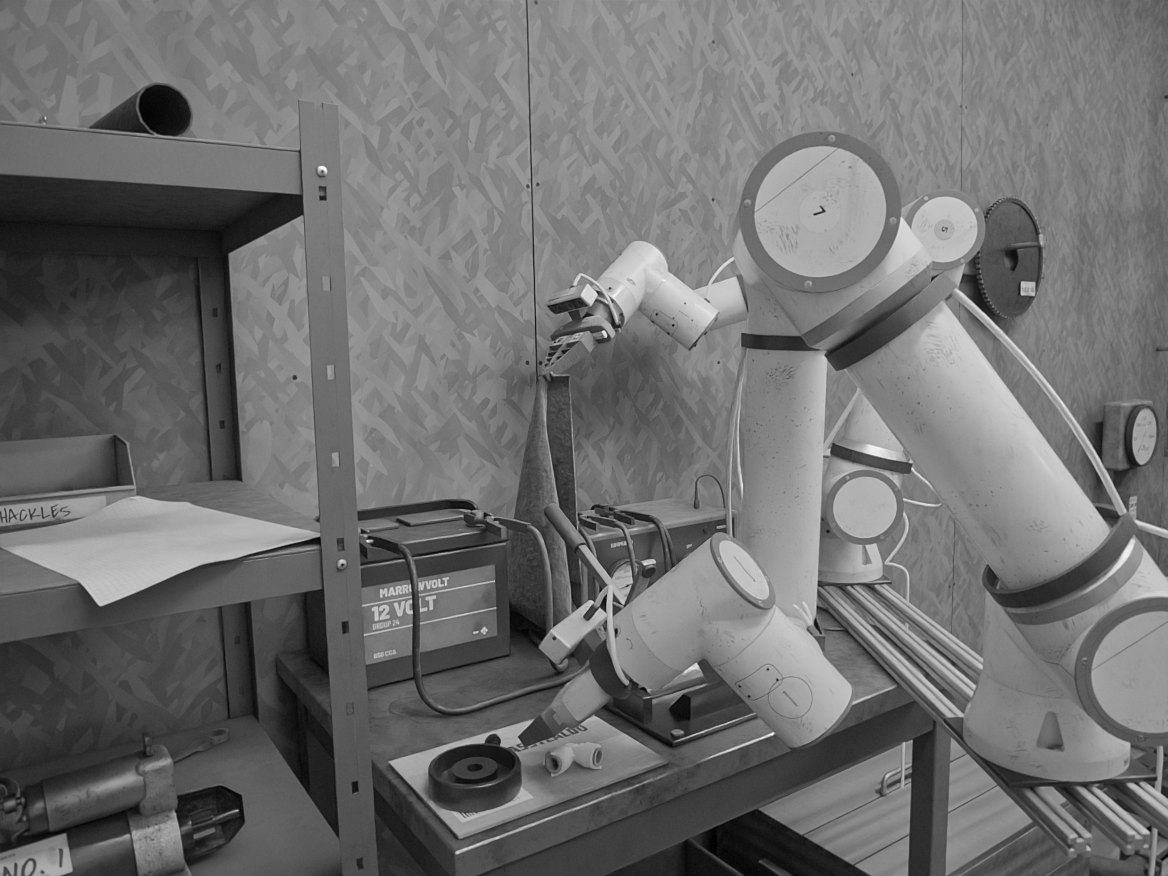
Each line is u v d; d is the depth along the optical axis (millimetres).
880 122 1879
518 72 1374
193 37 1106
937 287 636
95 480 1049
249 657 1199
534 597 1206
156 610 673
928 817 1166
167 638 1144
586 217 1468
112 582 645
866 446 1289
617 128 1490
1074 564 634
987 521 652
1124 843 691
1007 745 788
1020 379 2273
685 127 1574
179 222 1054
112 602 655
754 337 807
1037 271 2196
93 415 1076
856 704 1013
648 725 950
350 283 1248
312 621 1179
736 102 1639
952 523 2144
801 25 1721
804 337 681
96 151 626
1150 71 2576
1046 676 774
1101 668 626
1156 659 620
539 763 872
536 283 1423
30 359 1033
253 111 1155
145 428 1111
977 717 827
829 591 1398
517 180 1388
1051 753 765
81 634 1086
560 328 1331
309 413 1229
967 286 2106
